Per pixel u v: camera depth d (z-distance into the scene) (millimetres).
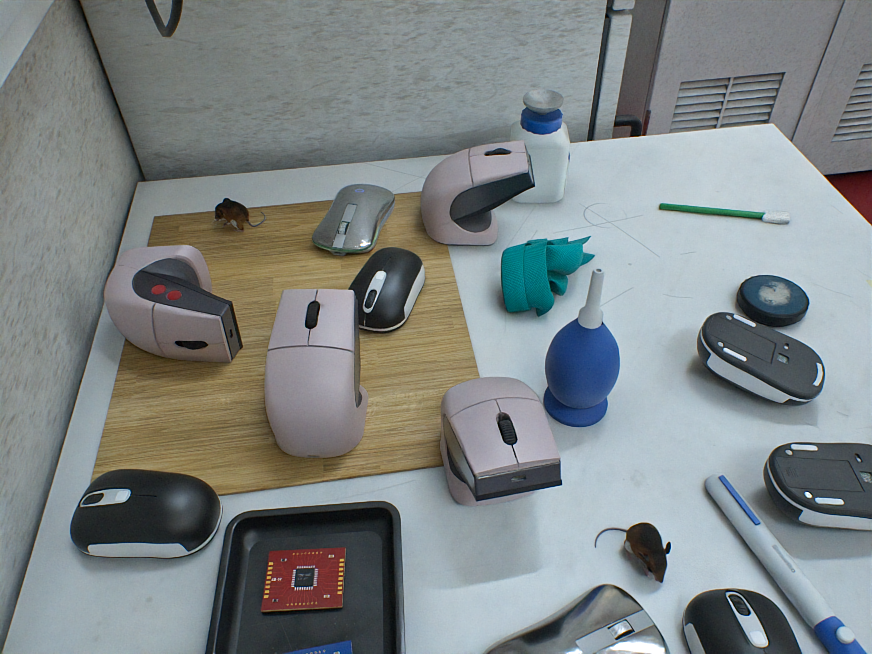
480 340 620
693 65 1773
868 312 637
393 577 453
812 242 708
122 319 576
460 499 502
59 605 459
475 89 816
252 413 563
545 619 430
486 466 428
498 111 839
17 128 548
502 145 688
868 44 1806
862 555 474
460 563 474
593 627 419
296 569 464
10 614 463
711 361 558
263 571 470
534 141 716
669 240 715
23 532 489
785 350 563
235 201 723
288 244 716
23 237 536
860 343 610
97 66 739
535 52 796
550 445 439
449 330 625
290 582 459
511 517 497
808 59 1809
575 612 429
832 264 684
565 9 768
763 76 1836
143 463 531
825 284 664
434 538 487
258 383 585
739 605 422
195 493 479
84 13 705
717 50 1755
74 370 597
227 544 467
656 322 632
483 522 495
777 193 769
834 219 734
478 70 801
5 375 488
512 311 632
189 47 739
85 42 714
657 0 1717
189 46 739
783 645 401
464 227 700
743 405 564
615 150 837
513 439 438
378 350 609
